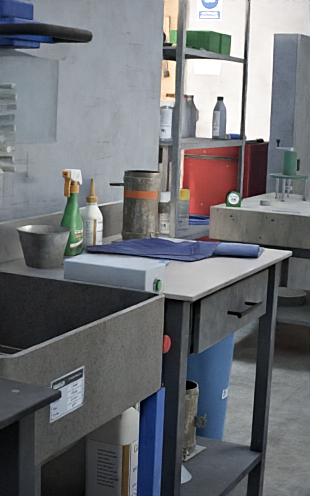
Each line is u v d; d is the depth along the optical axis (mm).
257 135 6837
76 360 1534
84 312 1944
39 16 2376
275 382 3963
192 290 2004
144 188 2589
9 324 2033
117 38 2786
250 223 4133
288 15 6611
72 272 1970
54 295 1971
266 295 2520
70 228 2357
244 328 4919
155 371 1841
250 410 3582
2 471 1204
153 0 2984
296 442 3241
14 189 2362
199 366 2853
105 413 1654
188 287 2035
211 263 2353
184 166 5323
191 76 7005
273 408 3614
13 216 2371
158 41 3052
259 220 4112
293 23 6603
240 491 2801
